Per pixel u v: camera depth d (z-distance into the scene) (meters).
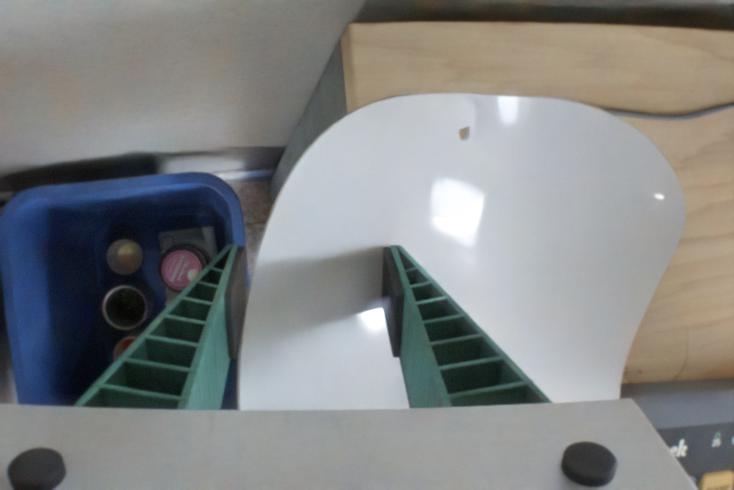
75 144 0.648
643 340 0.335
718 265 0.344
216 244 1.162
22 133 0.553
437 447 0.069
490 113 0.193
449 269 0.201
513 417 0.074
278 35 0.371
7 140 0.574
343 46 0.315
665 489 0.062
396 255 0.176
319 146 0.167
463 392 0.112
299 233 0.167
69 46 0.338
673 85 0.336
